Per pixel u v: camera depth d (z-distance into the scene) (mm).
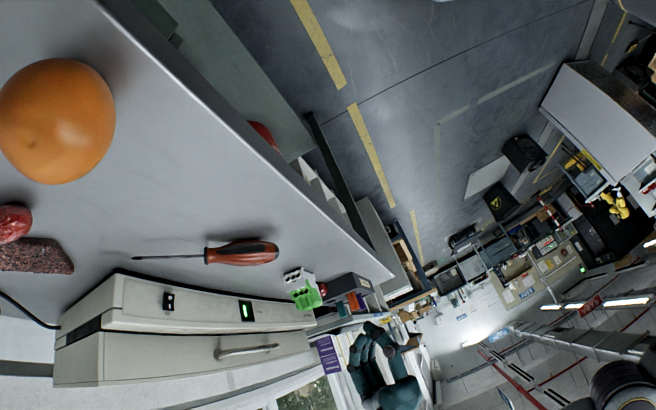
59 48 60
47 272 153
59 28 55
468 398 3245
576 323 4076
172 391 417
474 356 5675
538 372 2906
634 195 2161
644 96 1627
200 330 262
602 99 979
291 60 818
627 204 4056
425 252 4071
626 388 165
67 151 57
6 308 187
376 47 866
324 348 1009
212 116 119
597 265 4617
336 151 1306
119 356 174
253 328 345
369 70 949
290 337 475
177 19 453
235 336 342
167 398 395
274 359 391
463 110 1326
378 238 1623
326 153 901
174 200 158
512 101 1381
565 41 1015
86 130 61
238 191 174
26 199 101
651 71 1109
